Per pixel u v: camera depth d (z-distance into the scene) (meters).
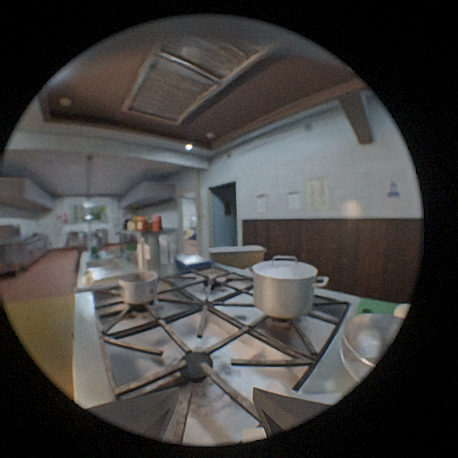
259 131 2.827
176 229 5.720
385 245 1.584
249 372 0.371
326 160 2.107
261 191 3.055
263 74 0.707
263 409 0.072
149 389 0.319
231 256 1.791
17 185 2.947
